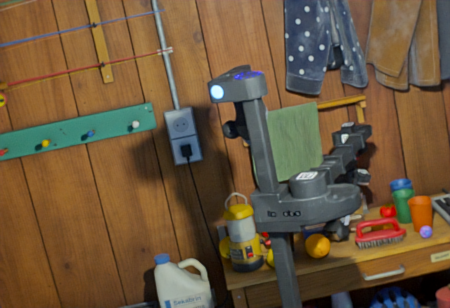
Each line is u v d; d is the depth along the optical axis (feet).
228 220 8.613
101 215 9.617
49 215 9.577
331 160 7.497
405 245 8.559
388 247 8.601
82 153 9.425
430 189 9.797
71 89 9.240
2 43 9.064
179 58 9.235
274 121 9.161
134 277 9.828
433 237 8.604
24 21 9.022
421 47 8.903
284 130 9.221
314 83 9.002
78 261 9.736
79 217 9.606
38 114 9.284
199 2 9.100
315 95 9.435
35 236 9.630
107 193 9.557
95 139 9.327
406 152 9.665
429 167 9.729
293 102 9.438
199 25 9.160
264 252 9.154
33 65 9.147
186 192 9.615
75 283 9.801
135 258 9.770
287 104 9.440
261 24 9.202
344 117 9.518
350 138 8.120
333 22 8.859
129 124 9.311
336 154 7.568
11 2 8.742
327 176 7.201
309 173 6.528
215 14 9.143
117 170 9.499
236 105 6.930
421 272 8.642
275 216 6.525
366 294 10.077
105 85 9.254
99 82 9.241
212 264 9.851
